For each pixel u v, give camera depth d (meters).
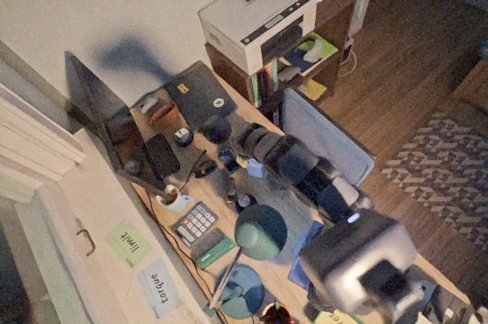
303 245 0.763
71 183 0.851
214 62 1.406
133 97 1.304
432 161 1.755
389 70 2.122
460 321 0.608
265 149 0.409
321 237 0.307
